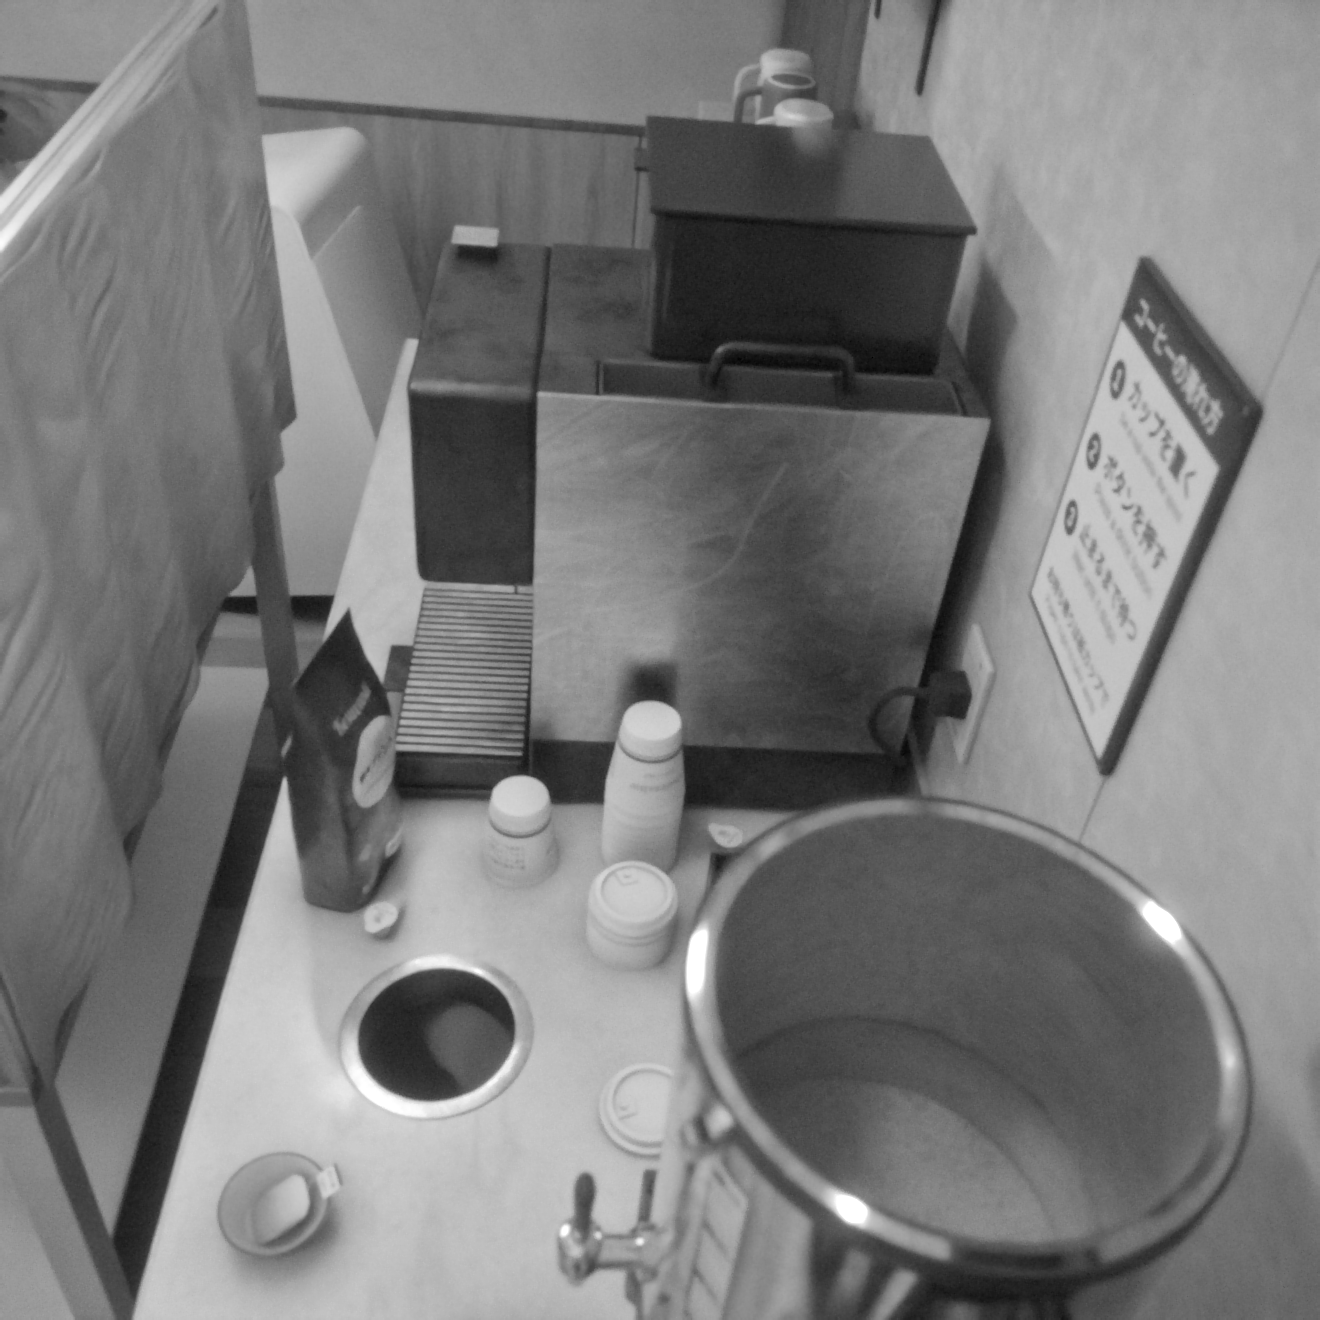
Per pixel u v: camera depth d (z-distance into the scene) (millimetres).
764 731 1373
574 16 2868
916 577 1251
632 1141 1129
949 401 1206
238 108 1847
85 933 1332
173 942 2062
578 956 1286
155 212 1494
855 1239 541
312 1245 1052
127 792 1486
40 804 1208
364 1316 1014
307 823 1228
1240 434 778
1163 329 886
